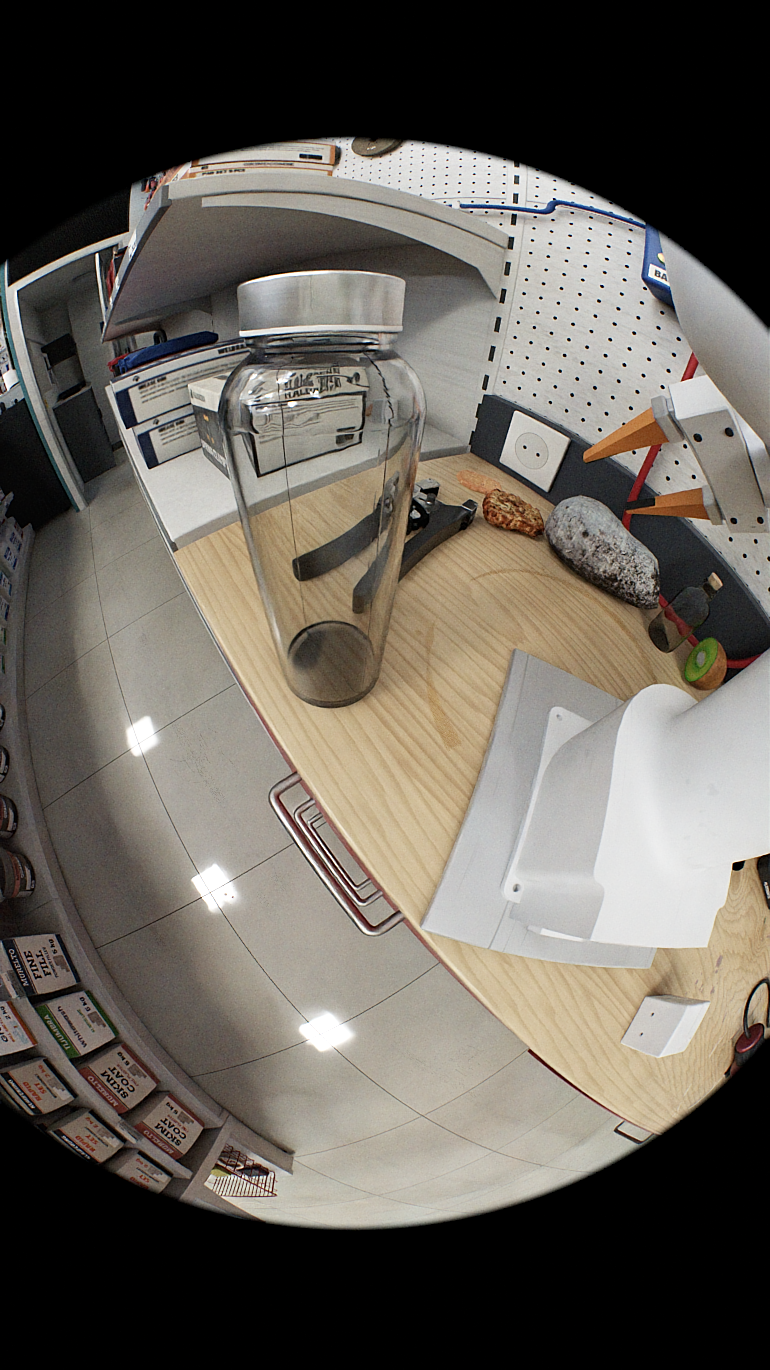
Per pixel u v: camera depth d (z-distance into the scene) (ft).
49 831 2.932
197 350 0.986
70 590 4.841
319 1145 1.113
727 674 0.752
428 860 0.567
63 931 2.035
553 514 0.860
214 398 0.805
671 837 0.289
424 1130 1.274
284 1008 2.313
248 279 1.397
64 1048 0.788
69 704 3.785
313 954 2.645
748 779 0.175
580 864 0.343
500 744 0.645
